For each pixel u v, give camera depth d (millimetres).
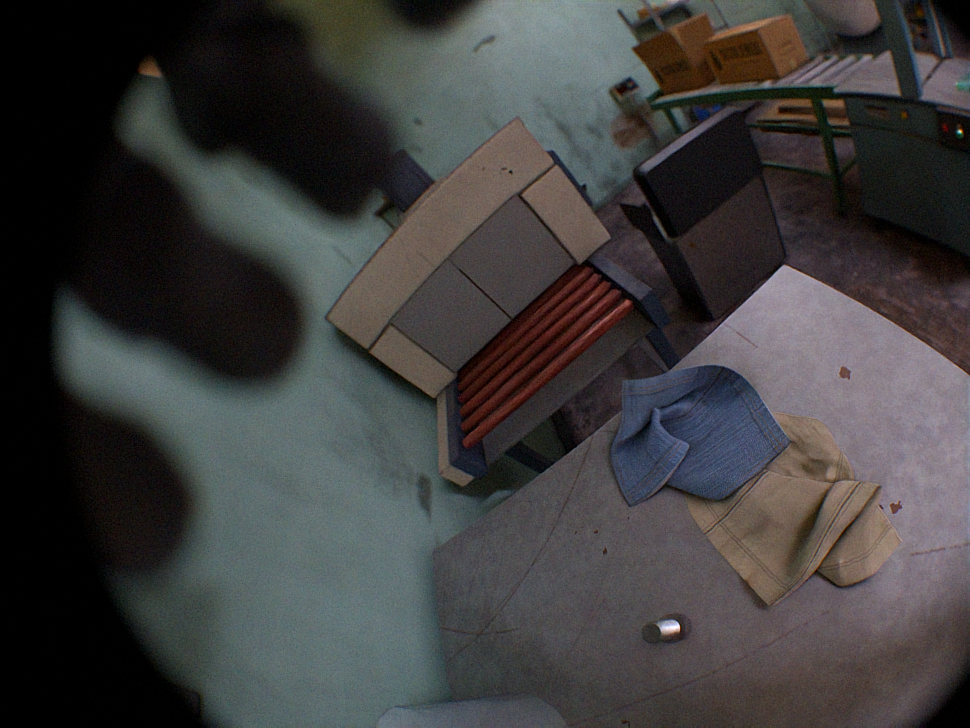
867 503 194
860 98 667
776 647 184
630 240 2338
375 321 698
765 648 190
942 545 134
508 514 473
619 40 2174
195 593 156
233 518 265
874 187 899
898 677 93
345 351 720
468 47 1929
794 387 322
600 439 457
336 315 658
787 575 212
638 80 2432
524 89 2263
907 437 207
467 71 2047
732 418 341
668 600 274
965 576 101
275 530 312
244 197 629
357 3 1379
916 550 150
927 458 183
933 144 510
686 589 271
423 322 734
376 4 1448
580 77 2313
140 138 255
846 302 324
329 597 311
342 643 272
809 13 2115
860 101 677
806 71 979
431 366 803
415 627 381
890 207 882
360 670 259
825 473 245
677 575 286
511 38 1975
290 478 390
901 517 177
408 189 841
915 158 620
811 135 1725
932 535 146
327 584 324
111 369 169
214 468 278
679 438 380
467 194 626
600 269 719
